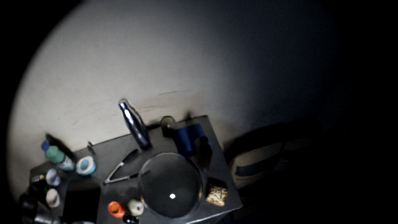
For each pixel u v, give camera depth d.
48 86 0.457
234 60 0.703
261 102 1.036
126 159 0.828
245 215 1.488
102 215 0.712
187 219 0.737
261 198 1.655
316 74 0.897
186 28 0.509
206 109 0.957
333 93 1.100
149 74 0.645
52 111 0.566
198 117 0.998
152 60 0.591
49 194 0.686
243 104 1.008
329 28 0.557
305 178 1.756
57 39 0.325
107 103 0.688
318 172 1.531
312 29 0.573
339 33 0.581
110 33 0.421
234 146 1.466
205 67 0.701
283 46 0.669
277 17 0.515
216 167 0.850
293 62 0.776
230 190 0.803
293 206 1.623
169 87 0.743
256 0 0.437
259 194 1.577
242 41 0.615
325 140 1.351
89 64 0.487
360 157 0.975
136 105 0.768
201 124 0.955
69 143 0.787
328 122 1.259
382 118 0.687
